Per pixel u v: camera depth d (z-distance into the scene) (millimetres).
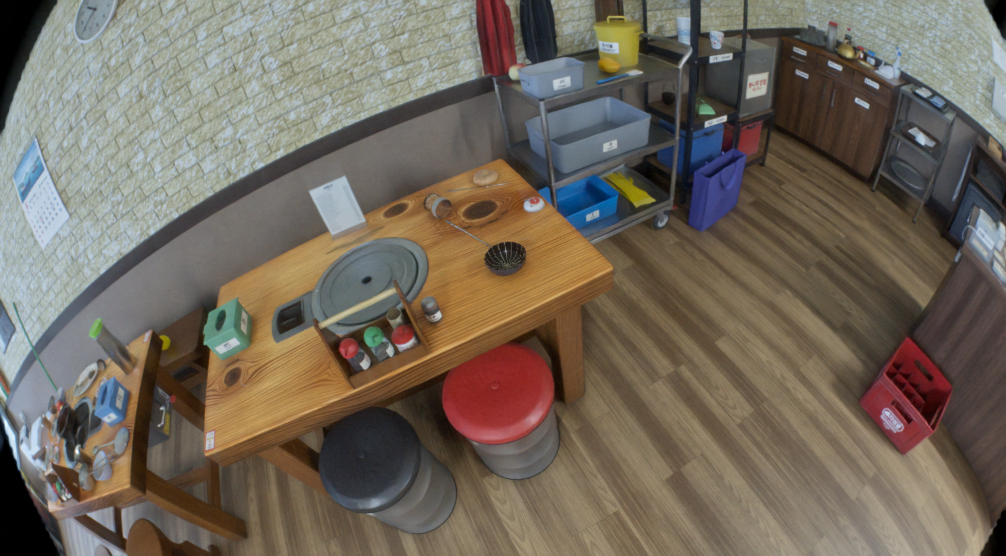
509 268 1035
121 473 666
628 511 1174
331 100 1453
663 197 2012
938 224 1763
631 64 1580
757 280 1772
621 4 1662
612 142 1640
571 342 1233
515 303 959
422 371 906
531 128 1706
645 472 1262
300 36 1223
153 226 1297
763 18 2129
